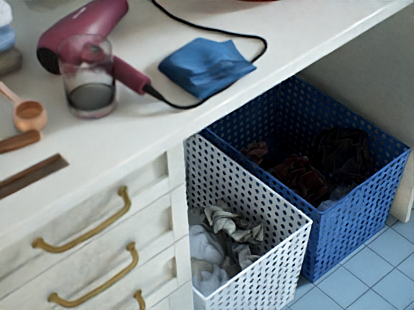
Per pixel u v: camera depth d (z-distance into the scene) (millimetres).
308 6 1447
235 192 2027
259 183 1916
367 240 2160
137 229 1359
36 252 1210
